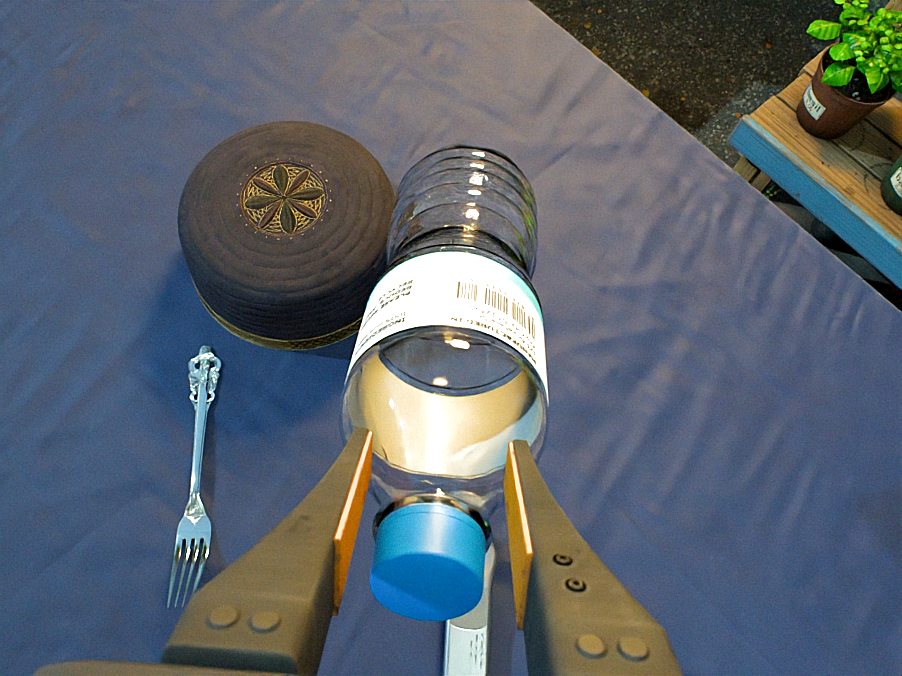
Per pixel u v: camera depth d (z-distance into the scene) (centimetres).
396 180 66.8
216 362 59.2
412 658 52.0
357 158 57.7
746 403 60.8
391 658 51.9
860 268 155.7
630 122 70.9
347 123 68.8
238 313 55.7
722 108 185.8
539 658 11.4
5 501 54.3
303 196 55.4
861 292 65.4
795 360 62.5
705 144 181.2
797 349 62.9
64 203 63.9
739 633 53.9
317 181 56.2
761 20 198.2
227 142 57.7
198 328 60.3
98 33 71.1
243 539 54.3
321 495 14.5
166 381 58.5
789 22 198.6
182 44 71.2
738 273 65.3
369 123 69.0
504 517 56.1
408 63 71.9
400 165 67.4
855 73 108.8
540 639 11.4
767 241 66.8
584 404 59.9
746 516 57.2
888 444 60.2
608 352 61.7
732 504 57.5
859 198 111.1
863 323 64.2
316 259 53.9
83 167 65.4
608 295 63.7
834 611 54.9
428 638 52.6
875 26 101.6
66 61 69.6
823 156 113.7
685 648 53.3
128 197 64.5
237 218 54.7
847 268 66.3
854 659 53.7
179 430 57.1
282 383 59.0
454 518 16.5
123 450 56.2
